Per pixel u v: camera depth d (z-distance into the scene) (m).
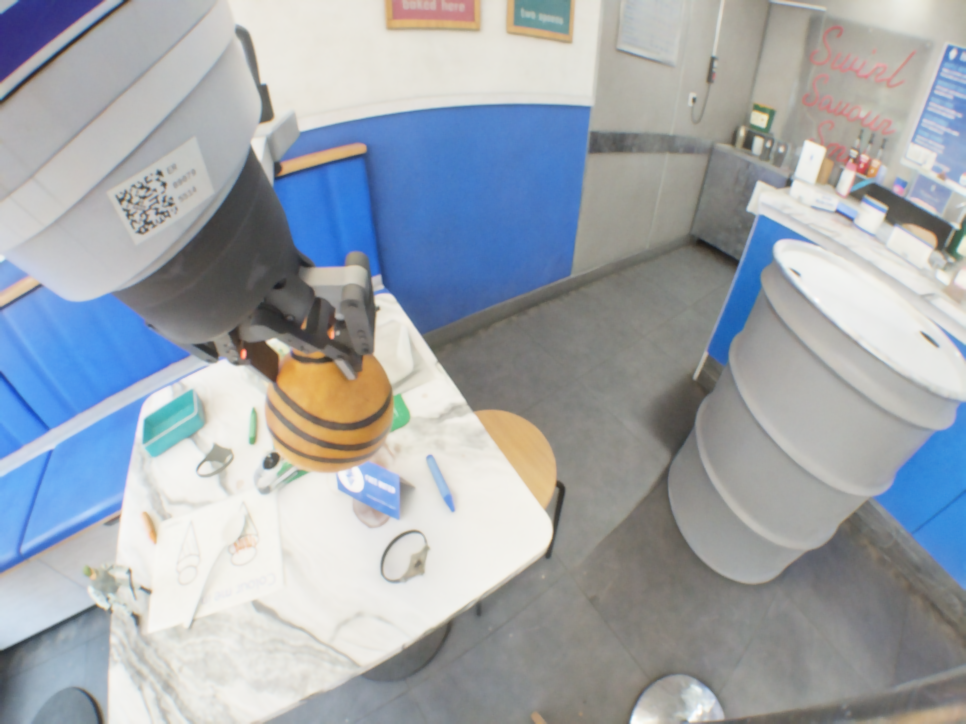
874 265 0.763
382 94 1.014
